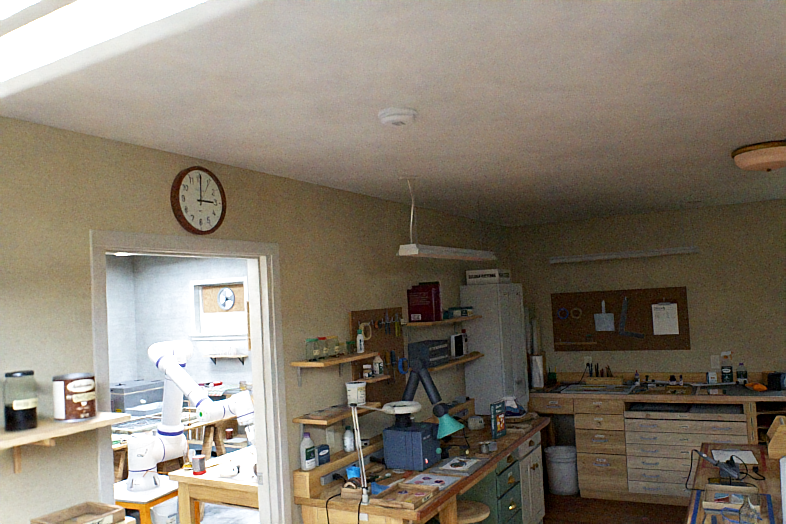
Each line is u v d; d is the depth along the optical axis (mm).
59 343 2096
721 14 1510
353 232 3788
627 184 4064
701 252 5514
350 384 3449
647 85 2043
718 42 1691
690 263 5556
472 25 1519
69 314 2137
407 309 4323
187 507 3530
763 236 5282
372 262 3958
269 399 3040
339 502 2981
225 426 7784
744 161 3054
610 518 4814
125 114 2052
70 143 2186
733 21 1554
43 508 1996
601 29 1576
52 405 2056
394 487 3106
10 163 1990
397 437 3492
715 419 4813
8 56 543
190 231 2630
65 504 2064
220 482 3374
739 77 1996
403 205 4386
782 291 5204
